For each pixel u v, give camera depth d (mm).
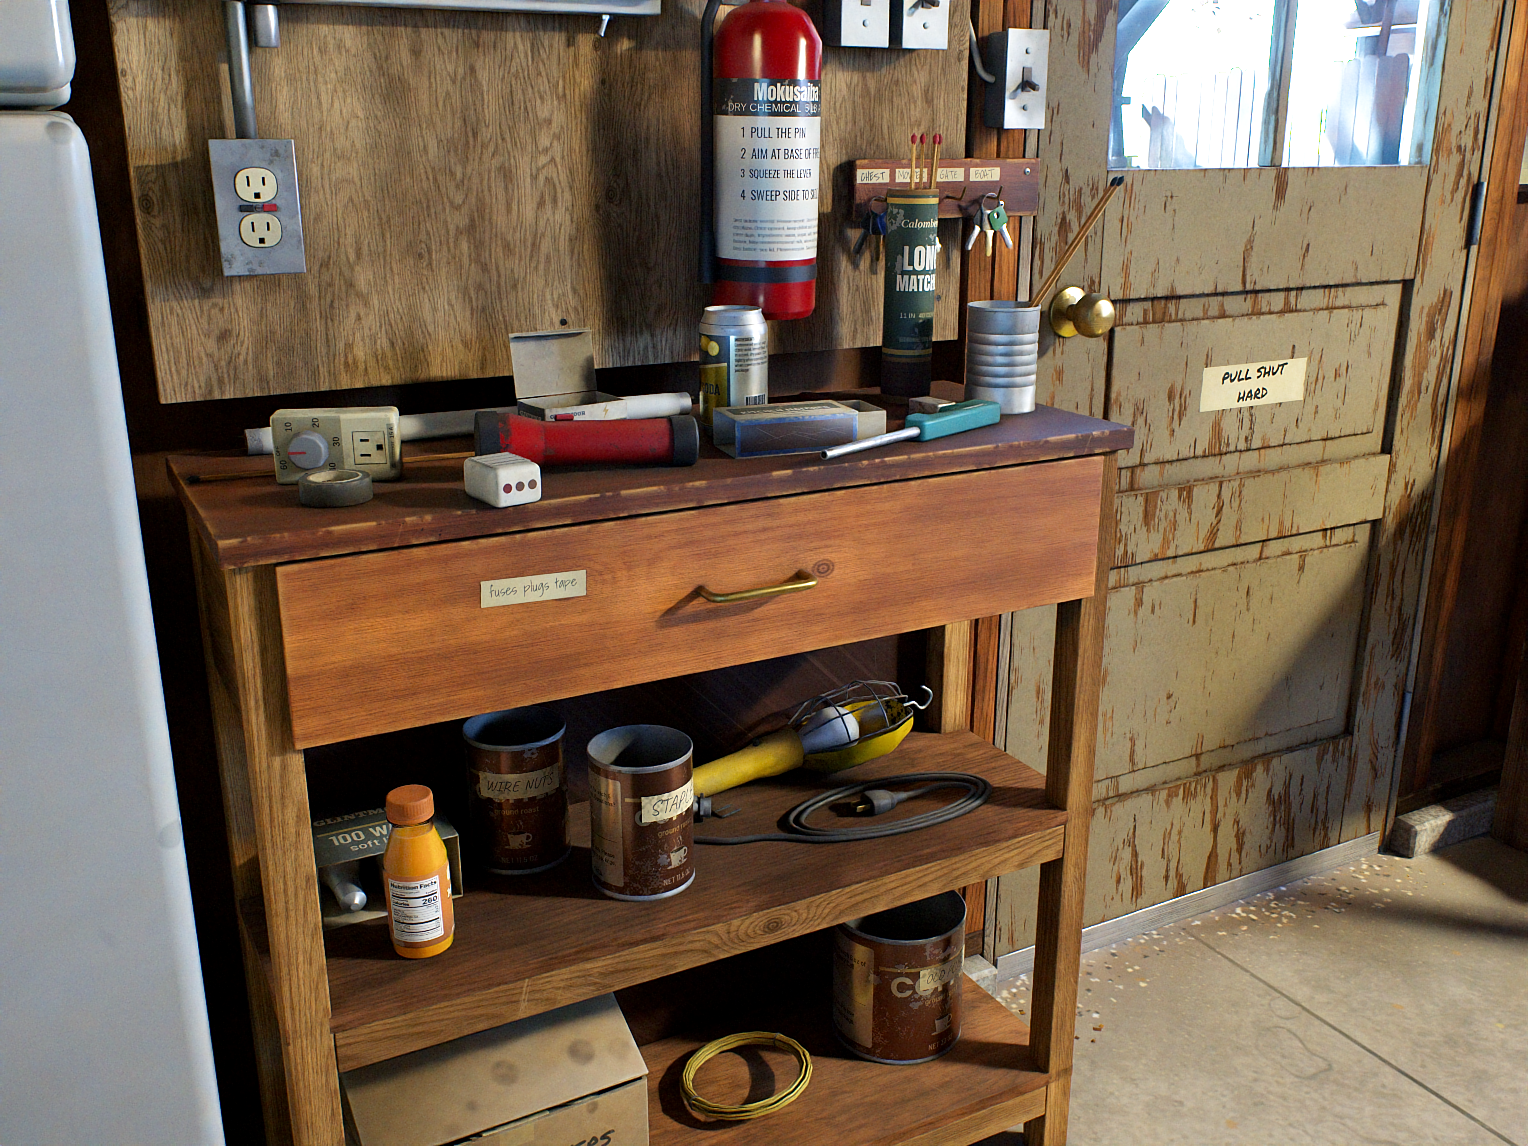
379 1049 1190
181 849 637
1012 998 1967
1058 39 1632
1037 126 1593
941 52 1539
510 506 1106
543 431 1185
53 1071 630
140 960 636
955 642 1684
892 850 1432
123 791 612
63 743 595
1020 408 1468
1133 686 1985
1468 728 2547
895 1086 1592
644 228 1428
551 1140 1361
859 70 1497
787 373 1676
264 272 1228
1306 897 2228
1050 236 1701
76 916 617
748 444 1263
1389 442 2110
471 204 1338
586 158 1380
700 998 1689
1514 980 2007
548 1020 1418
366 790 1414
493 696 1143
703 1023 1701
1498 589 2479
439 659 1112
